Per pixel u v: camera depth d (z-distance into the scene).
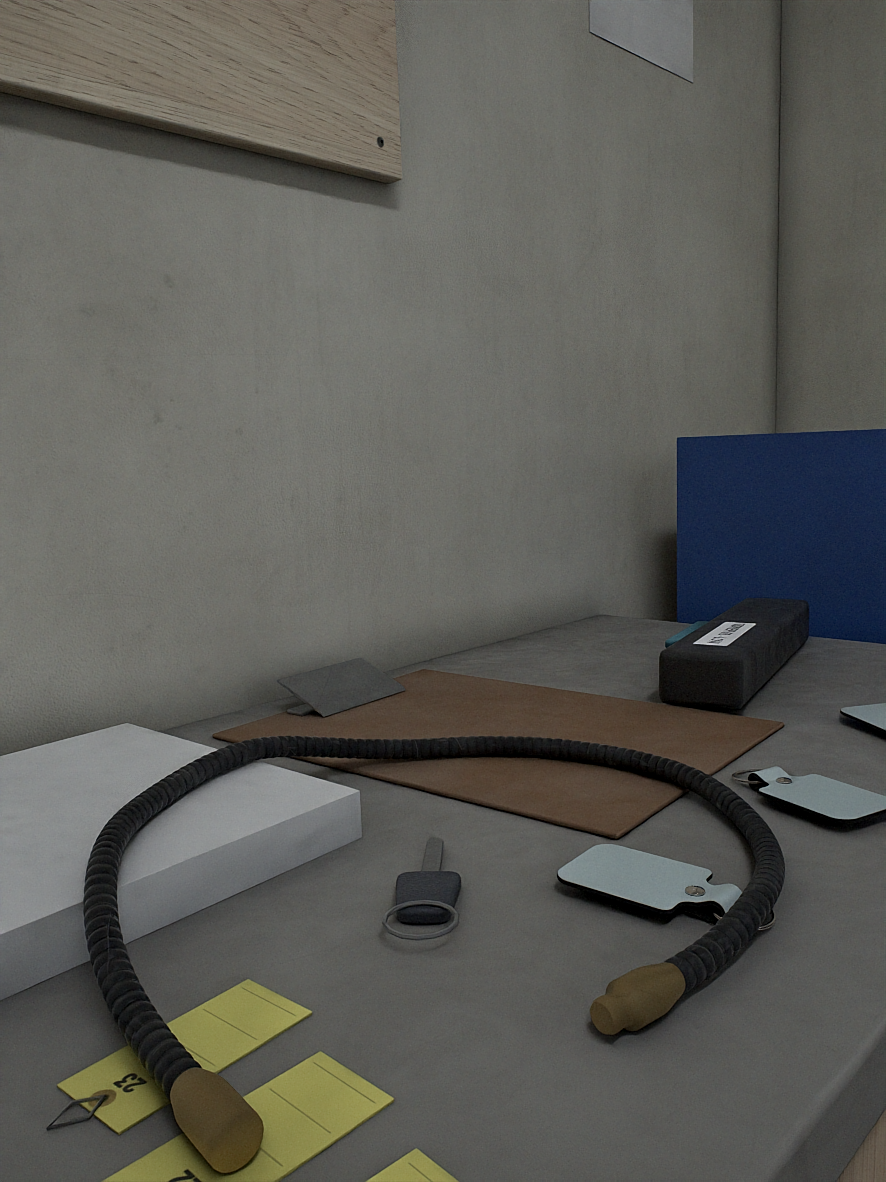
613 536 1.106
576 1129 0.273
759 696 0.721
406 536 0.862
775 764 0.570
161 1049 0.292
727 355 1.271
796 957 0.358
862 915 0.387
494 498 0.947
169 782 0.470
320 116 0.736
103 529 0.652
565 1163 0.260
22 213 0.597
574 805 0.508
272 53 0.700
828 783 0.513
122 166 0.642
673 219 1.149
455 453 0.901
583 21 0.994
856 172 1.270
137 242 0.654
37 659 0.625
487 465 0.936
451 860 0.454
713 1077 0.293
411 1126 0.277
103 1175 0.262
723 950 0.343
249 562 0.741
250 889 0.432
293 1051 0.314
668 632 0.974
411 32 0.821
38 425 0.614
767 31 1.285
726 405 1.280
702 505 1.045
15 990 0.354
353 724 0.676
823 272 1.316
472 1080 0.296
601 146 1.033
